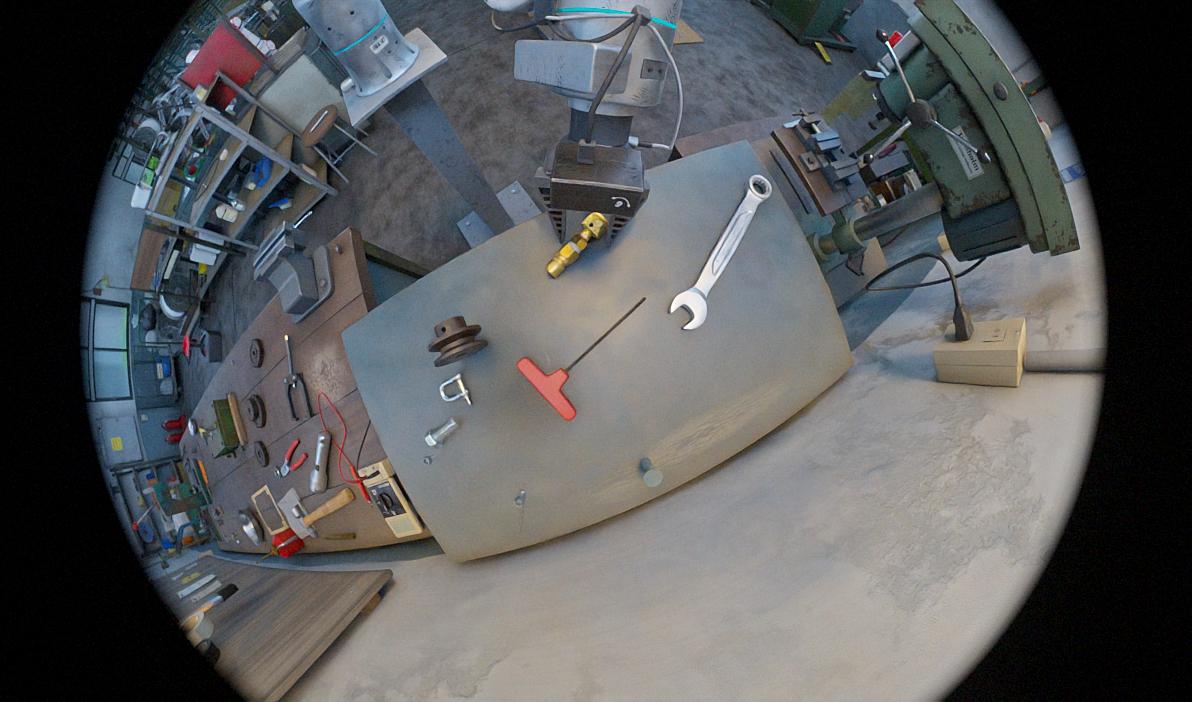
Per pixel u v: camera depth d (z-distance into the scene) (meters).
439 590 0.276
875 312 0.482
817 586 0.116
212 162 0.559
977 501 0.059
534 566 0.298
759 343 0.353
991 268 0.210
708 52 1.467
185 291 1.005
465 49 1.463
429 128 0.552
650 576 0.218
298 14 0.734
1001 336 0.102
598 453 0.344
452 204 1.373
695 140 0.646
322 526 0.436
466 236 1.348
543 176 0.270
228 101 0.412
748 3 1.553
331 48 0.226
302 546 0.418
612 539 0.306
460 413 0.346
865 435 0.227
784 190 0.609
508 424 0.345
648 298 0.356
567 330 0.353
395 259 0.673
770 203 0.367
